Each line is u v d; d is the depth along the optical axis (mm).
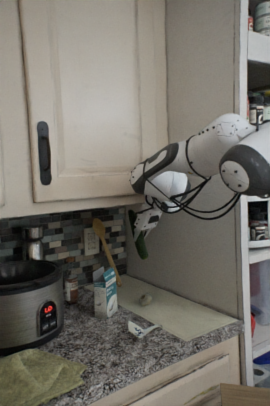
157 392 931
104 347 980
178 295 1344
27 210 1040
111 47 1162
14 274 1175
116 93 1179
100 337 1037
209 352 1066
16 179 1019
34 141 1024
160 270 1437
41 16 1026
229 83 1101
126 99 1202
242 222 1106
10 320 941
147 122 1256
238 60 1070
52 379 809
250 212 1361
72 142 1093
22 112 1022
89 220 1512
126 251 1629
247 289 1130
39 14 1023
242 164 668
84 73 1109
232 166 683
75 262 1483
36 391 754
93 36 1123
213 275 1208
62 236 1443
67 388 792
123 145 1202
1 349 942
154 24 1283
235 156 679
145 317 1156
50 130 1050
